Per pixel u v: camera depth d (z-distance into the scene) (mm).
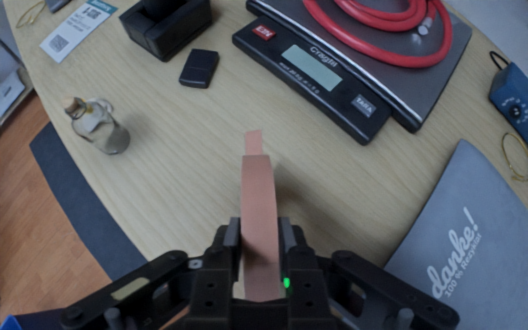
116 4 358
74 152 275
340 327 64
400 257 221
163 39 282
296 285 77
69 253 1001
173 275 93
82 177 1113
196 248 248
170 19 278
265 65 299
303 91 284
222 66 315
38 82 308
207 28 337
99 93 301
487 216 222
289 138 287
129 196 262
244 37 300
